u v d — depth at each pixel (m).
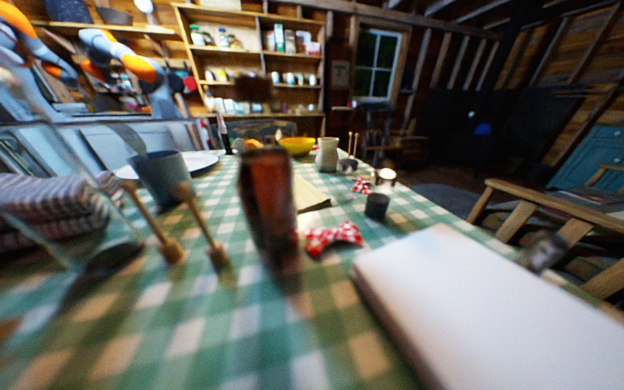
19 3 1.365
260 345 0.126
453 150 2.670
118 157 1.715
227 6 1.481
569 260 0.655
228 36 1.724
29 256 0.197
